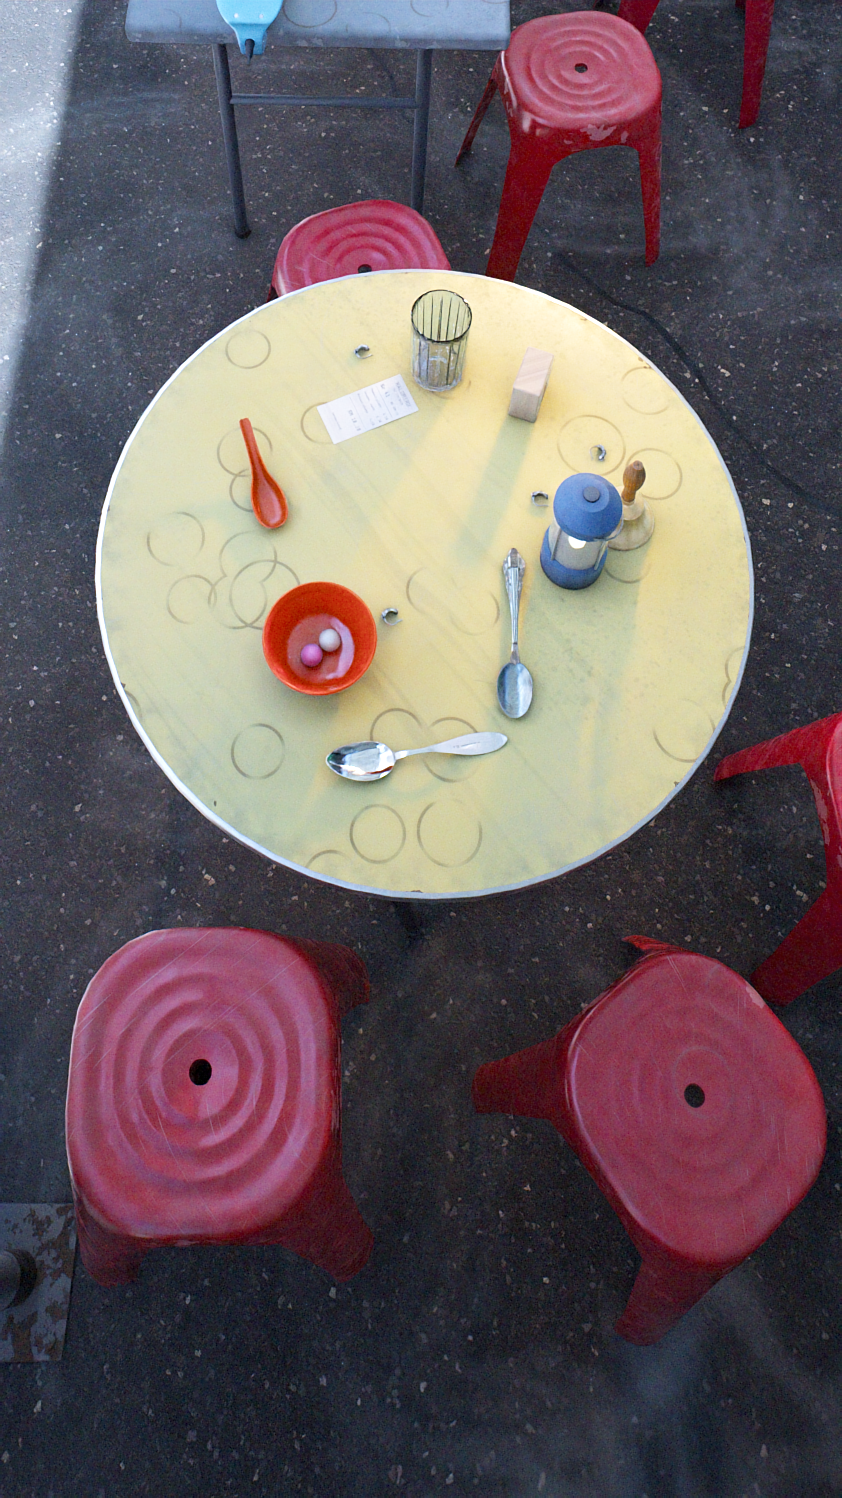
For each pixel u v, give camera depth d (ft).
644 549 5.890
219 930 5.245
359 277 6.654
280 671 5.498
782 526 8.480
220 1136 4.895
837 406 8.920
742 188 9.871
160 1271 6.544
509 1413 6.289
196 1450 6.250
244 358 6.419
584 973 7.173
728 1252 5.368
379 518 5.980
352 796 5.364
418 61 8.153
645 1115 5.595
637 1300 5.961
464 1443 6.246
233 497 6.042
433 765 5.422
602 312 9.323
